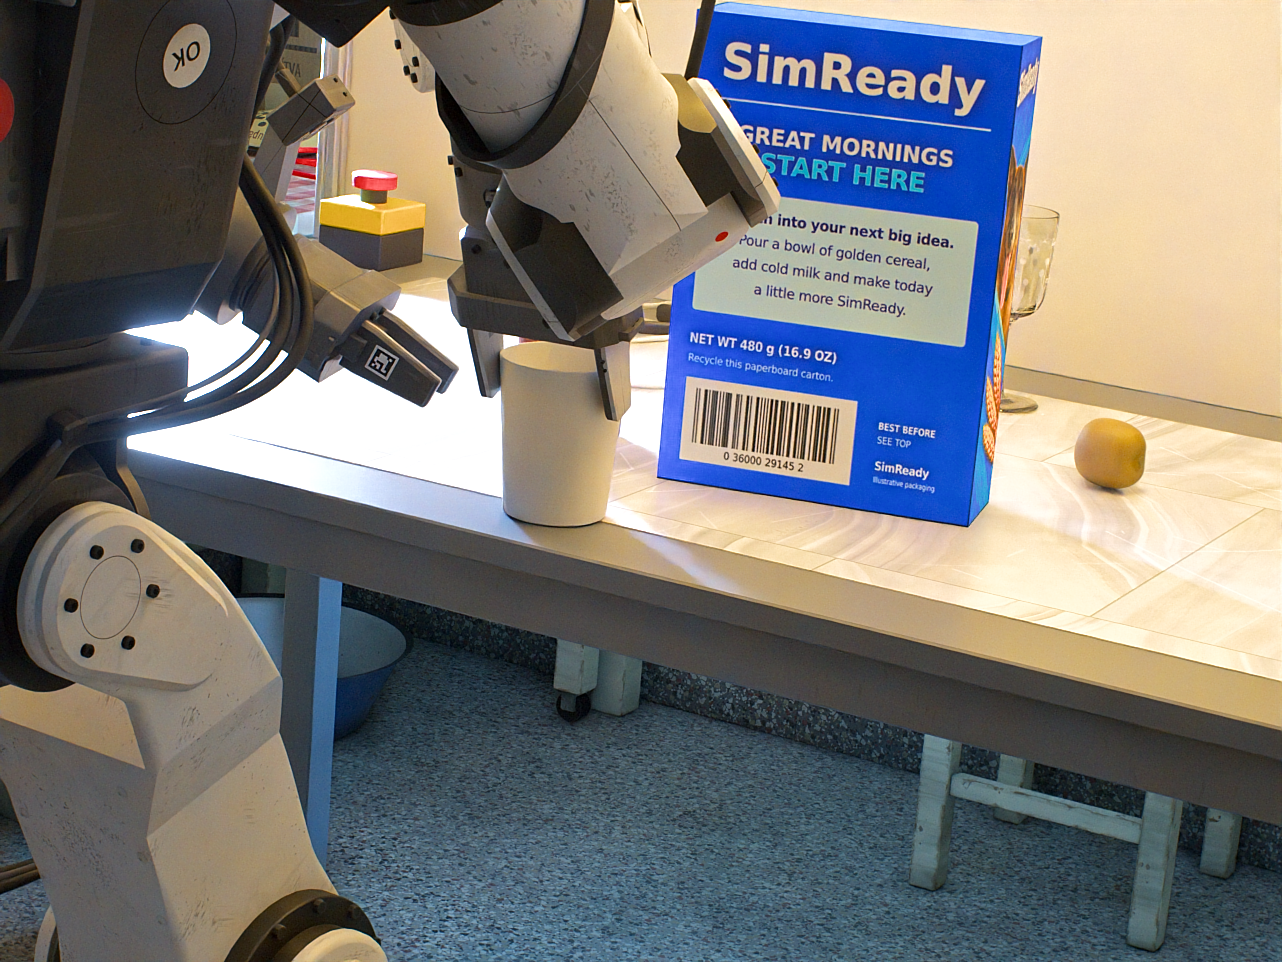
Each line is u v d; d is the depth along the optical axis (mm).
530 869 3338
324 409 2016
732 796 3618
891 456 1854
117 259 1320
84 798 1515
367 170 2555
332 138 2619
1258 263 2228
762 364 1867
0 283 1285
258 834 1581
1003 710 1606
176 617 1430
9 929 3065
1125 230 2277
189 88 1314
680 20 2441
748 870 3388
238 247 1766
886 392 1846
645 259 1391
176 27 1290
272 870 1598
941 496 1850
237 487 1837
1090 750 1584
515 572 1754
